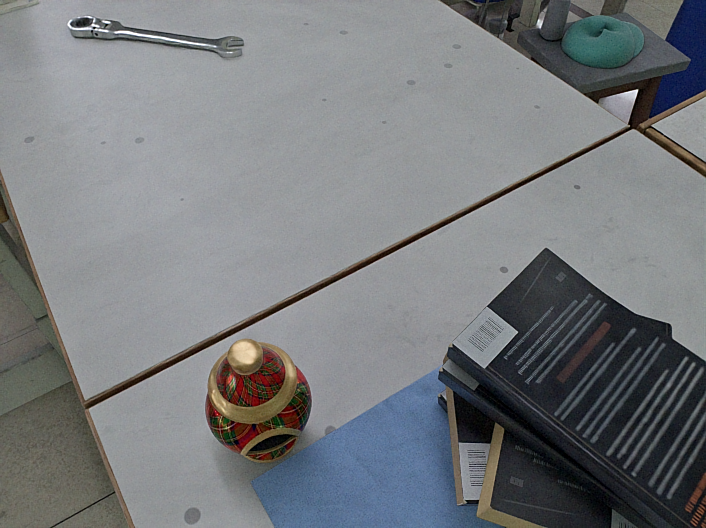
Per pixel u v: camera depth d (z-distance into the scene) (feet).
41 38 2.674
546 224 1.945
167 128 2.240
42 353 3.023
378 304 1.719
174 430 1.454
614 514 1.068
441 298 1.738
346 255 1.839
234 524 1.311
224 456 1.414
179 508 1.331
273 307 1.712
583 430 1.025
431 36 2.729
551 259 1.271
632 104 6.590
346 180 2.065
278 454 1.401
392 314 1.697
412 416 1.490
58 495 3.663
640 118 4.966
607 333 1.166
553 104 2.394
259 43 2.658
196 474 1.383
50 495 3.661
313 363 1.587
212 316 1.680
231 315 1.684
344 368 1.579
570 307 1.202
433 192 2.034
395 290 1.754
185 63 2.541
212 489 1.361
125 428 1.453
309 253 1.842
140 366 1.569
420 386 1.546
